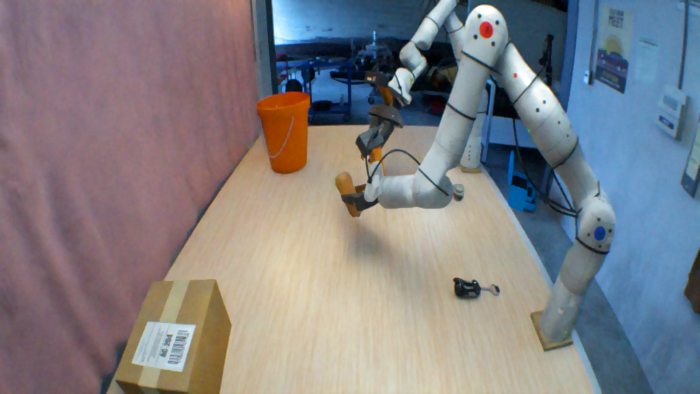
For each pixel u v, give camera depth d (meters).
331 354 0.647
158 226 0.827
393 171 1.328
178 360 0.458
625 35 1.180
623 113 1.360
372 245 0.941
